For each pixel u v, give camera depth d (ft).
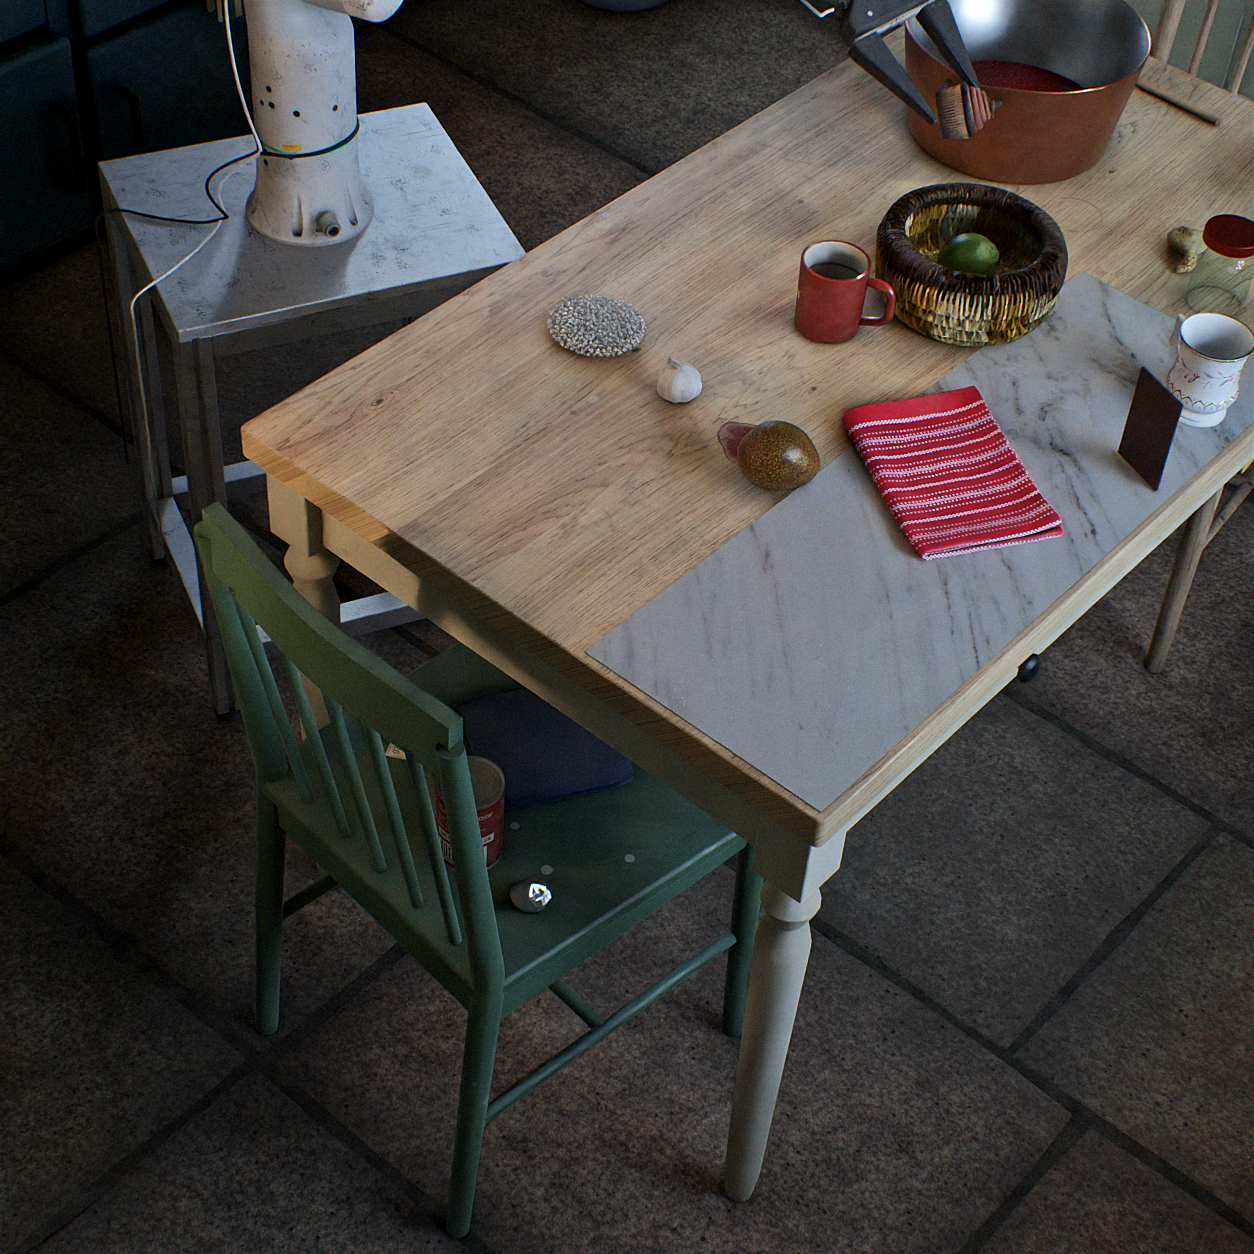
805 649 7.328
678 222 8.972
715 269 8.766
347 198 9.123
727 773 7.016
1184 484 8.033
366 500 7.710
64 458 11.507
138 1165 8.692
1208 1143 9.048
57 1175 8.631
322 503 7.823
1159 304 8.783
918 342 8.519
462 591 7.506
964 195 8.711
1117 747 10.551
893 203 8.626
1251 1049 9.385
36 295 12.435
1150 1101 9.173
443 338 8.360
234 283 8.918
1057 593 7.587
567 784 8.155
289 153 8.877
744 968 8.915
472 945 7.332
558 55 14.519
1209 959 9.702
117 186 9.330
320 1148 8.786
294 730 10.305
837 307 8.339
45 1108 8.835
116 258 9.655
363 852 7.926
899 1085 9.153
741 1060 8.071
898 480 7.886
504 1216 8.630
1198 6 13.213
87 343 12.172
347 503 7.709
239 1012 9.209
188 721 10.303
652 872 7.942
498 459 7.901
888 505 7.806
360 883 7.867
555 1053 9.161
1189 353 8.059
